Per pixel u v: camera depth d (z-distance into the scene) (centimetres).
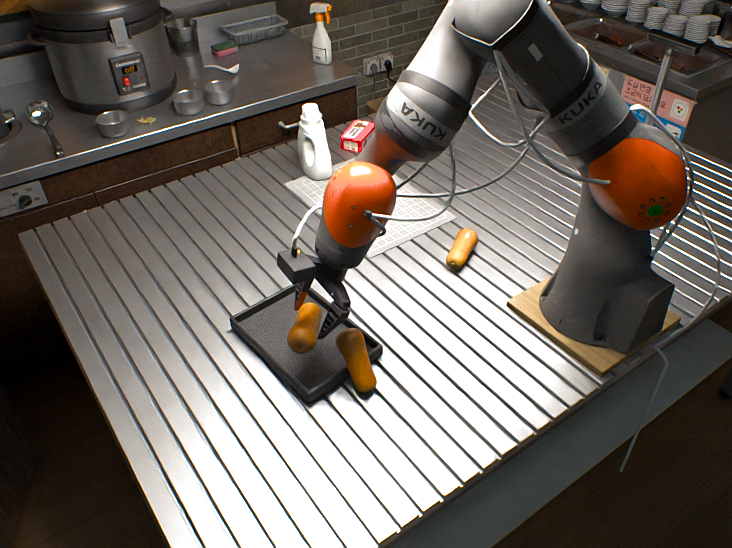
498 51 94.0
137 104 215.9
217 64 249.5
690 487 198.8
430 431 120.8
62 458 210.7
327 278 120.1
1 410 188.9
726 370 235.3
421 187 188.6
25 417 223.9
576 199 181.0
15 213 196.5
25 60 234.8
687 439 212.4
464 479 112.8
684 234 167.4
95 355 137.4
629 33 285.7
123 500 198.6
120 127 200.7
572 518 191.5
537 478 176.0
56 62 207.2
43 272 159.5
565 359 135.3
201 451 118.2
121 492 200.7
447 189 186.4
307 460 116.3
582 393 127.7
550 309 139.3
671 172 108.7
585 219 128.9
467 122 218.8
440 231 170.2
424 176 193.4
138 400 127.7
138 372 135.0
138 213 179.1
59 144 194.6
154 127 208.9
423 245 165.6
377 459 117.0
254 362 135.1
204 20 264.6
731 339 215.4
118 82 206.7
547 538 186.8
